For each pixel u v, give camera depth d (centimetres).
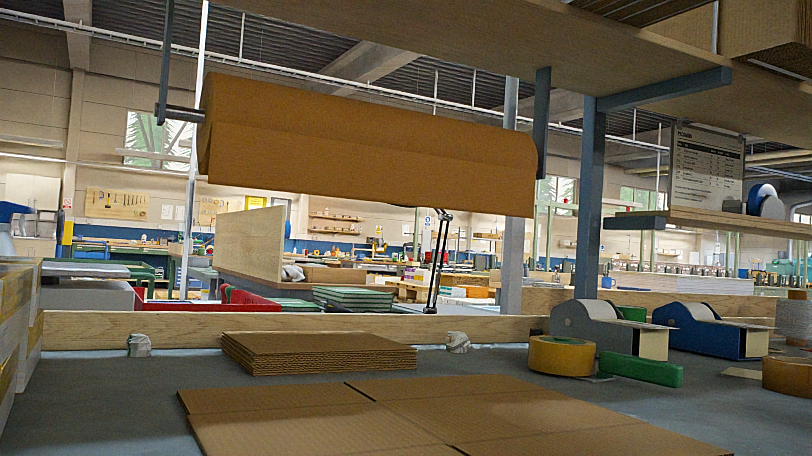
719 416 76.3
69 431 54.5
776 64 117.5
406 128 100.1
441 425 61.6
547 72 121.2
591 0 94.0
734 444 64.2
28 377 70.7
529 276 485.9
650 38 104.7
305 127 91.4
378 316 116.0
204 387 73.9
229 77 89.1
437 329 122.3
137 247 1175.6
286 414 61.9
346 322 112.8
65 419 57.9
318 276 337.9
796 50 108.9
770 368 95.7
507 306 137.8
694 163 160.0
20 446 49.9
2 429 52.5
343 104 96.2
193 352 96.3
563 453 55.1
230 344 93.6
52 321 90.2
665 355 112.1
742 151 169.9
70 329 91.3
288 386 74.2
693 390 91.9
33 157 1127.6
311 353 85.7
